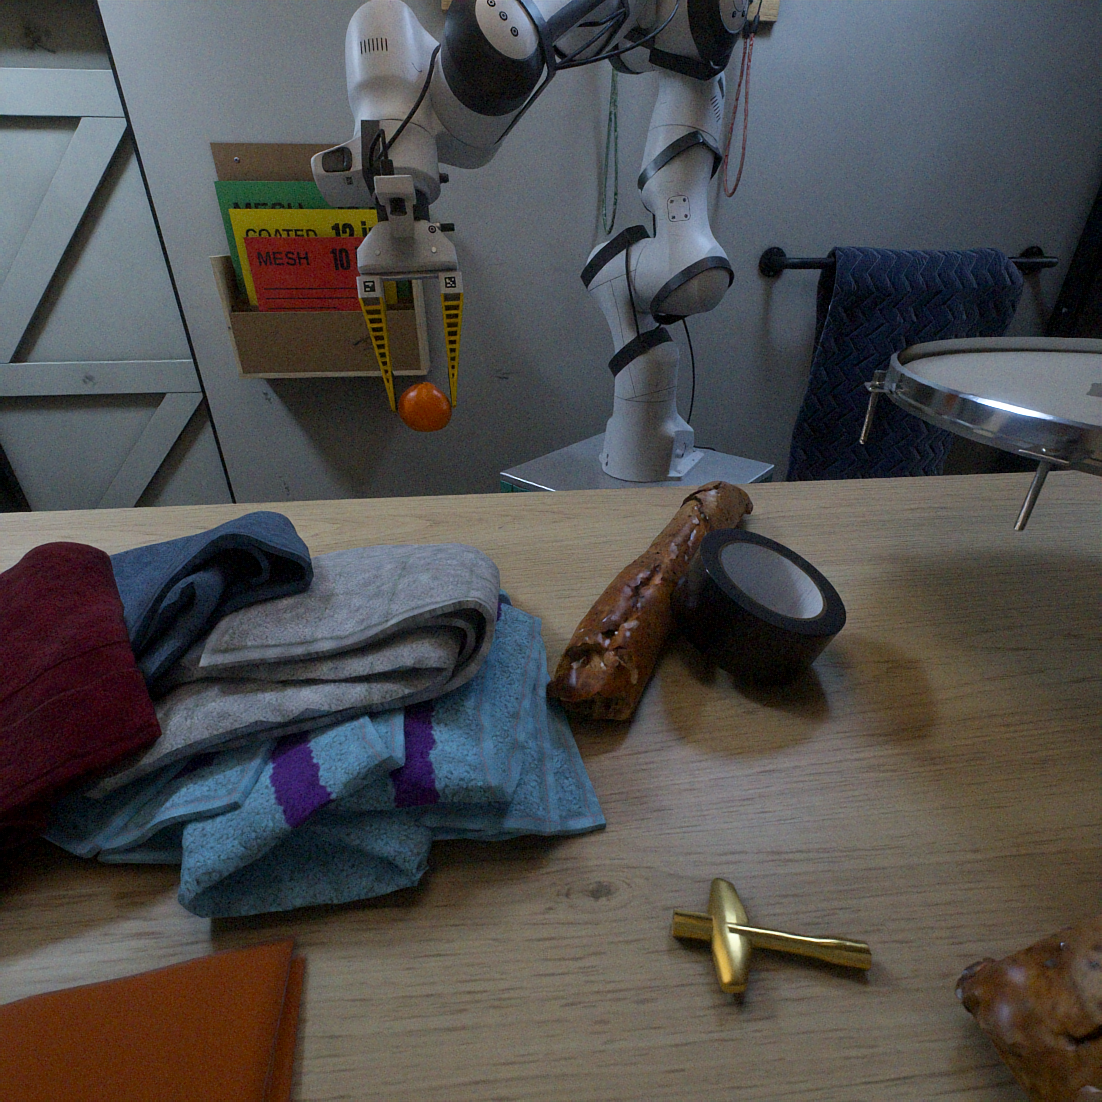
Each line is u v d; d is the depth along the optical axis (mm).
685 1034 206
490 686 310
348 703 281
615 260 952
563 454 1201
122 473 1634
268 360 1347
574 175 1340
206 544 315
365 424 1556
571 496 624
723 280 892
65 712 266
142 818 265
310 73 1208
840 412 1539
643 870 258
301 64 1200
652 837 272
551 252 1409
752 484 654
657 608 377
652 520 572
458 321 648
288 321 1313
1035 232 1501
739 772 305
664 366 990
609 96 1277
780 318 1537
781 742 323
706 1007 213
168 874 257
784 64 1282
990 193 1447
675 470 1093
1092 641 403
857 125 1350
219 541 317
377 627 300
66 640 289
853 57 1289
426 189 633
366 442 1579
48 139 1292
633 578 395
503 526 560
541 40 579
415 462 1619
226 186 1226
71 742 259
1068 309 1547
